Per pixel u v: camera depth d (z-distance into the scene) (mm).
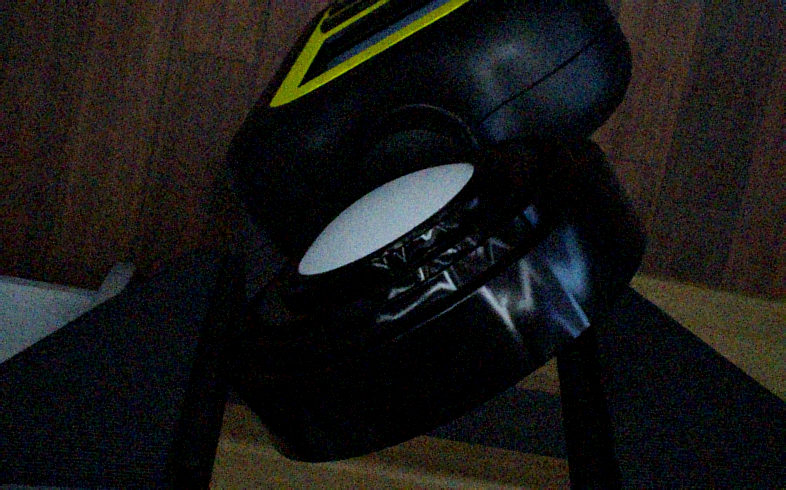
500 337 100
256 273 624
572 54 150
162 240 1105
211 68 1082
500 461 332
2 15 1062
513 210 107
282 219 158
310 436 107
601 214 106
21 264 1100
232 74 1084
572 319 103
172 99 1084
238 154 160
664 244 1137
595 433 114
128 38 1073
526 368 101
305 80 174
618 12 1098
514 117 149
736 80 1116
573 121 151
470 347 100
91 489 97
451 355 100
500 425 403
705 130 1122
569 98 150
